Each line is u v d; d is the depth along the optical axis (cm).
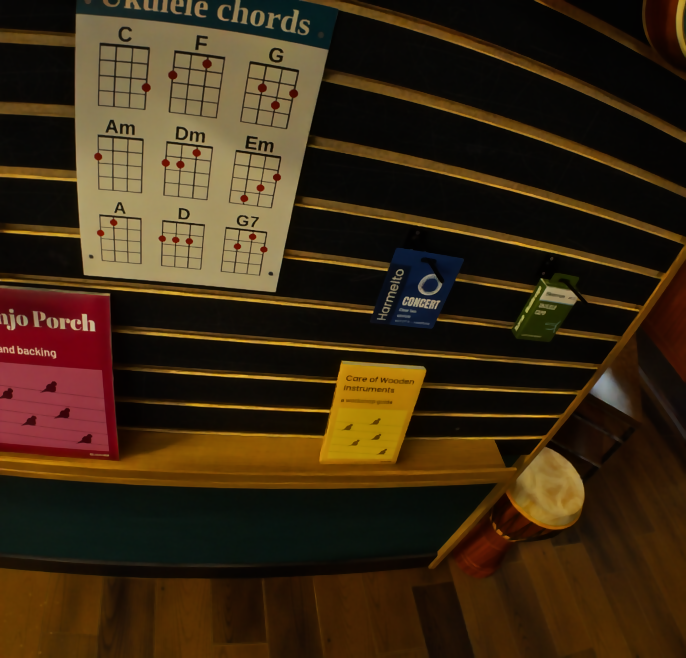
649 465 218.1
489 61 47.7
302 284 64.9
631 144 57.0
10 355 60.2
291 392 79.5
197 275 60.4
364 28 43.7
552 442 212.8
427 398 86.9
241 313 66.4
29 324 58.6
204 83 44.5
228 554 123.7
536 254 67.9
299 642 123.8
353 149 54.3
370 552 137.5
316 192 55.9
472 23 44.5
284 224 57.7
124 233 54.3
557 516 118.9
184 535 112.7
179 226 55.2
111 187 50.0
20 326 58.4
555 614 147.5
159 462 76.3
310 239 60.3
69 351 62.1
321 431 88.3
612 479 204.2
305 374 77.1
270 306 66.5
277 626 125.7
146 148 47.9
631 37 46.7
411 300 62.0
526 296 73.5
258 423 83.6
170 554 119.3
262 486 79.7
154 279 59.6
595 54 47.9
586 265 71.0
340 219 59.0
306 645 123.6
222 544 118.9
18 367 61.4
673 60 42.0
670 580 167.4
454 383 85.2
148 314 63.6
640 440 231.2
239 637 120.5
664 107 53.5
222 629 120.9
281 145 50.8
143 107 44.8
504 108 51.8
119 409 75.4
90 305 59.5
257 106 47.3
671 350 262.9
